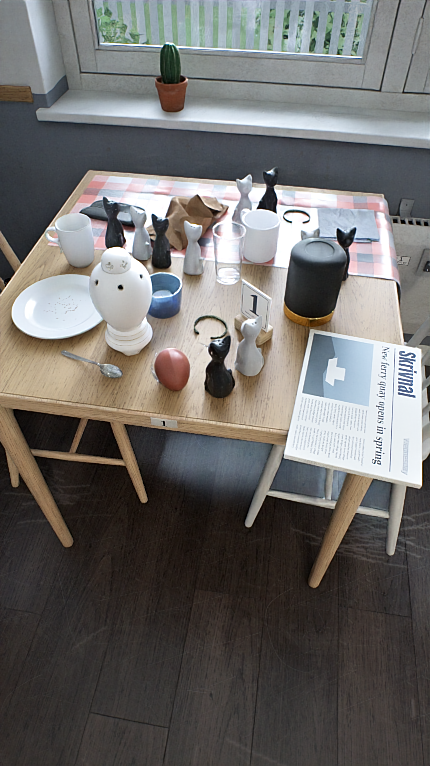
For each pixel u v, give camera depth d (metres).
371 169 1.381
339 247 0.867
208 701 1.158
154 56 1.392
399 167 1.364
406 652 1.229
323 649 1.234
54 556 1.388
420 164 1.348
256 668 1.205
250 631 1.261
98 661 1.213
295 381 0.843
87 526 1.448
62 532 1.330
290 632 1.260
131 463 1.371
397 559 1.387
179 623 1.273
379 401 0.801
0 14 1.233
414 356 0.869
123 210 1.188
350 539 1.426
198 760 1.082
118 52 1.399
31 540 1.418
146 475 1.563
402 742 1.104
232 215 1.157
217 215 1.167
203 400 0.815
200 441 1.649
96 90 1.483
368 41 1.289
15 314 0.928
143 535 1.431
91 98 1.441
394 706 1.151
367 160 1.364
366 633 1.258
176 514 1.475
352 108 1.400
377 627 1.268
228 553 1.397
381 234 1.139
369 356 0.868
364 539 1.426
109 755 1.087
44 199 1.620
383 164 1.365
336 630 1.263
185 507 1.491
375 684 1.182
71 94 1.463
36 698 1.158
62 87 1.454
